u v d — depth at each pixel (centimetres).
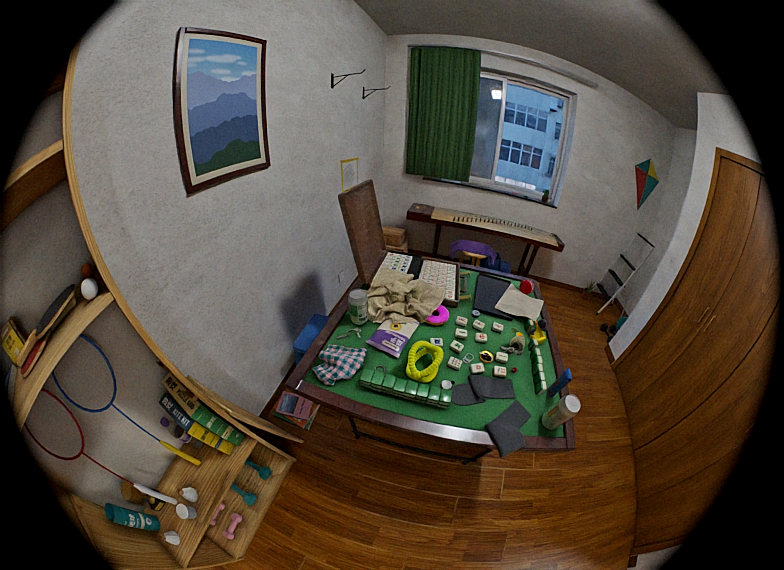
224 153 57.7
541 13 42.0
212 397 53.6
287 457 83.4
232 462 51.7
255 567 33.3
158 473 33.5
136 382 36.1
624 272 180.5
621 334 127.9
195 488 37.8
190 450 49.4
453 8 69.5
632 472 50.8
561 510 55.3
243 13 26.6
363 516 70.7
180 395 43.4
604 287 203.7
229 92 46.5
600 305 202.2
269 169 83.2
